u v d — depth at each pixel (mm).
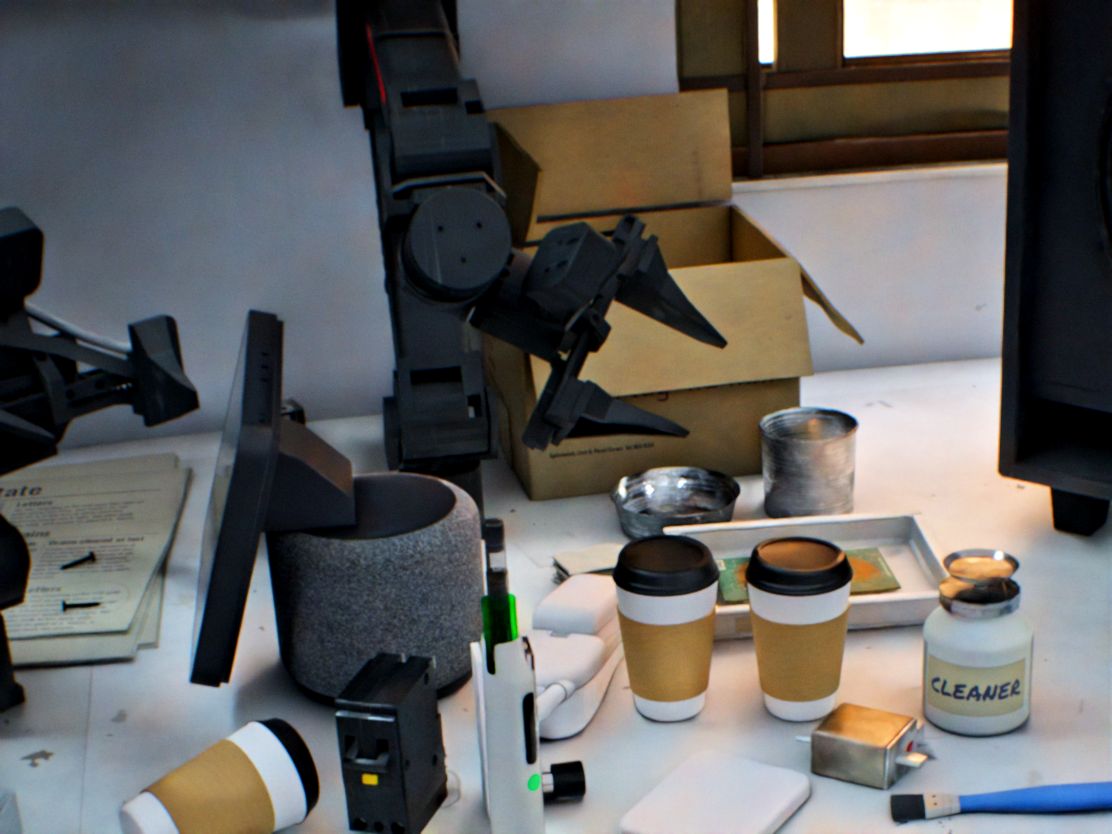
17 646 1536
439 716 1314
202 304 1855
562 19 1800
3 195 1779
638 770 1365
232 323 1868
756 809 1297
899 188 1924
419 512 1421
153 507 1750
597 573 1583
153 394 1252
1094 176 1507
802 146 1915
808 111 1925
